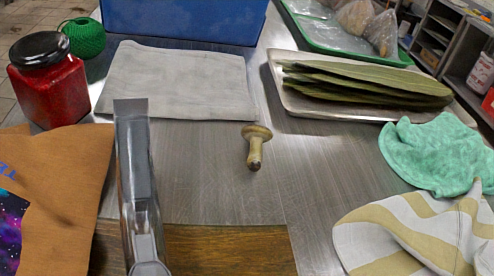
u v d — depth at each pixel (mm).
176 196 261
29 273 155
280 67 512
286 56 537
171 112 345
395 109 475
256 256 225
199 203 260
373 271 220
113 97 340
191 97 383
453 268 203
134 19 487
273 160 326
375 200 299
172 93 378
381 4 3392
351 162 345
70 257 169
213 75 441
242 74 460
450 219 242
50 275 156
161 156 297
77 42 379
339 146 367
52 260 164
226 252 223
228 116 360
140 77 399
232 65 475
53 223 181
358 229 247
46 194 216
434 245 218
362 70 482
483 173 310
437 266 205
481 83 2140
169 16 492
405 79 500
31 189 208
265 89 445
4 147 219
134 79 392
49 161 239
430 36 2803
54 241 172
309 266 224
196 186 275
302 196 289
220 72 451
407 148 351
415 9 3524
